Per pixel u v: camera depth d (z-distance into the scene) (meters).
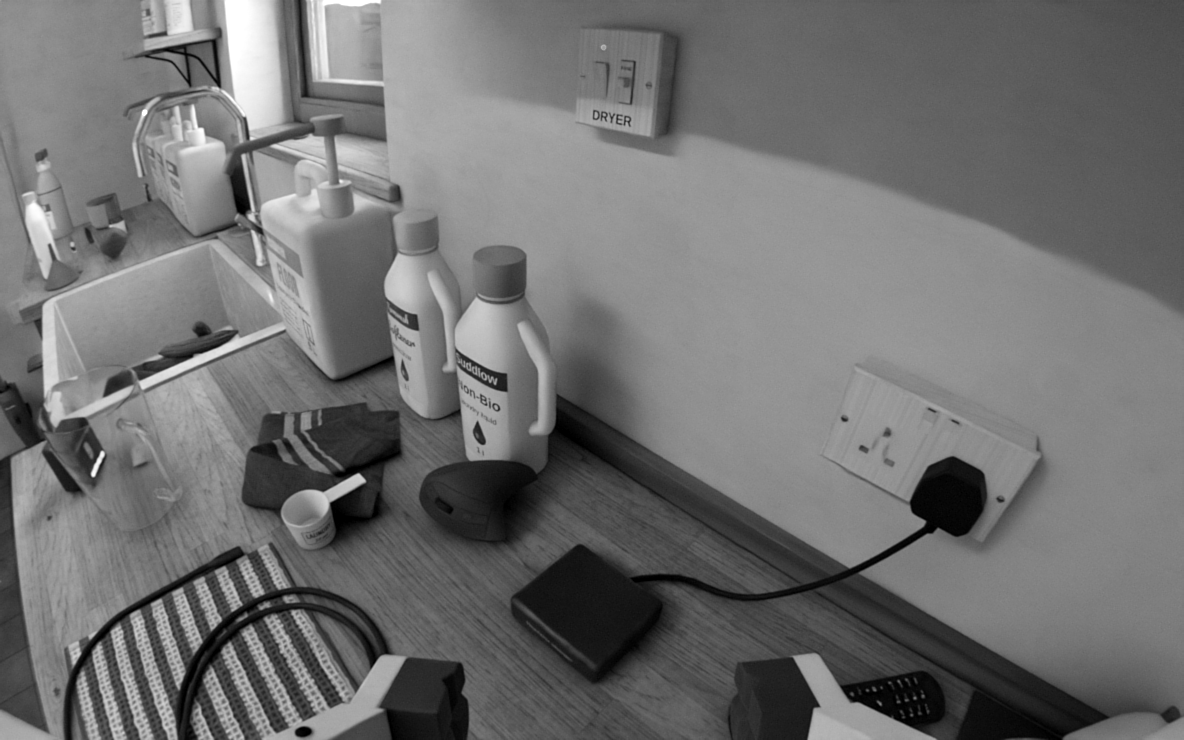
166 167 1.172
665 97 0.411
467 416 0.570
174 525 0.493
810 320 0.419
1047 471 0.324
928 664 0.422
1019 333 0.309
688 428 0.558
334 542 0.506
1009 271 0.300
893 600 0.449
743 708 0.087
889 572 0.453
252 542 0.492
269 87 1.174
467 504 0.513
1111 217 0.241
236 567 0.462
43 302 0.895
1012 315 0.309
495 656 0.427
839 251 0.380
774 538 0.511
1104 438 0.287
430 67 0.597
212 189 1.136
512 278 0.477
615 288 0.548
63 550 0.436
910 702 0.374
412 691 0.079
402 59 0.627
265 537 0.500
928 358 0.363
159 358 1.107
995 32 0.245
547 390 0.511
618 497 0.587
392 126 0.700
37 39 1.176
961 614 0.413
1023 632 0.373
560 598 0.447
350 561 0.491
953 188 0.305
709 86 0.391
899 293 0.360
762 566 0.518
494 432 0.549
